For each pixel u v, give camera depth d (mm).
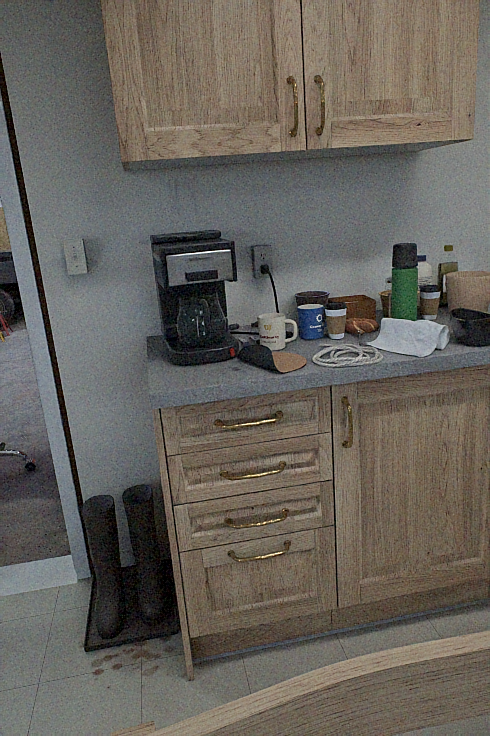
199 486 1434
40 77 1614
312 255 1912
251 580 1543
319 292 1907
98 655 1718
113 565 1865
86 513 1870
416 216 1942
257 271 1844
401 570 1641
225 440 1409
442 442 1534
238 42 1387
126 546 2091
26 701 1574
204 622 1552
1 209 8147
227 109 1426
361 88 1472
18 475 2967
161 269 1413
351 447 1483
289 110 1453
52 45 1597
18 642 1796
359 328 1695
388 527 1580
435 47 1478
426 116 1523
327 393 1425
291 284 1927
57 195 1709
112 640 1766
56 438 1917
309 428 1444
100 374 1890
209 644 1656
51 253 1753
